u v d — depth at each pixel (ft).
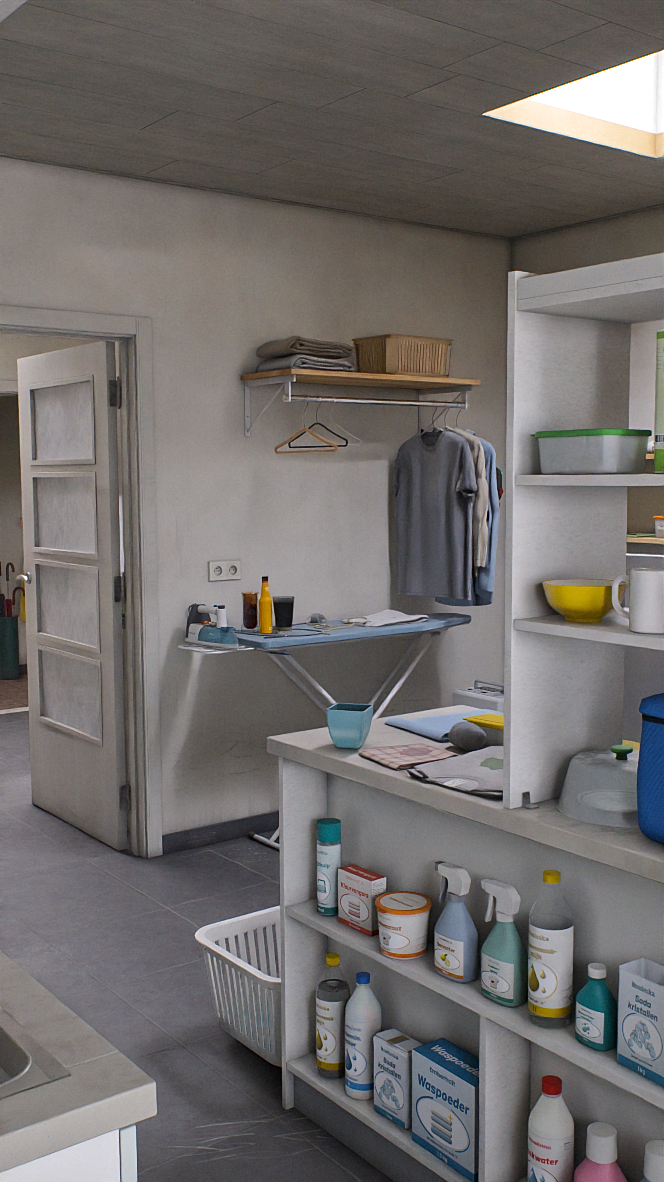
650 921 6.683
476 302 17.929
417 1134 7.959
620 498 7.311
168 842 15.332
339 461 16.583
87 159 13.524
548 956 6.909
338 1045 8.789
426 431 16.459
